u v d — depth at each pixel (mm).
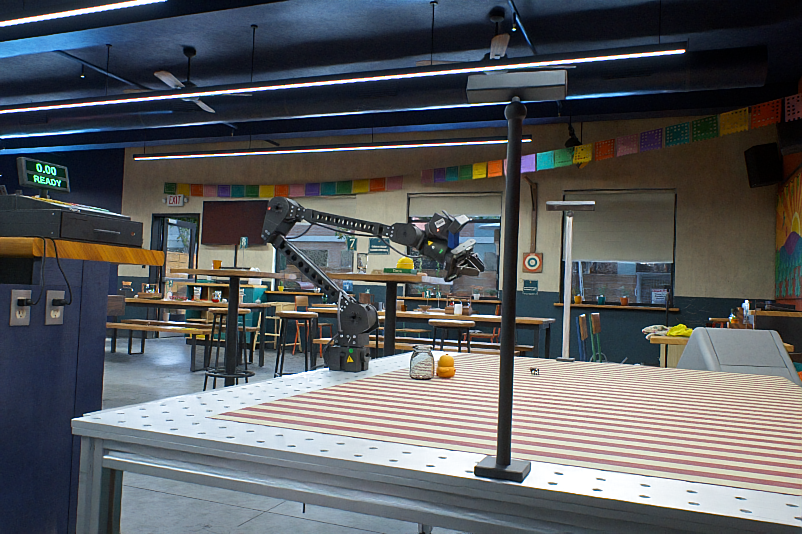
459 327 4536
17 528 2130
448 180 9325
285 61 6863
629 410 1346
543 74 826
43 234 2301
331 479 881
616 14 5420
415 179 9509
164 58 6923
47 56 7011
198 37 6299
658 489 782
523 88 825
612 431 1119
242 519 2662
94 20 5612
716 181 8065
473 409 1281
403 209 9554
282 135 9225
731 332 2669
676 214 8223
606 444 1015
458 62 5468
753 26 5542
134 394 5544
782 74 6644
